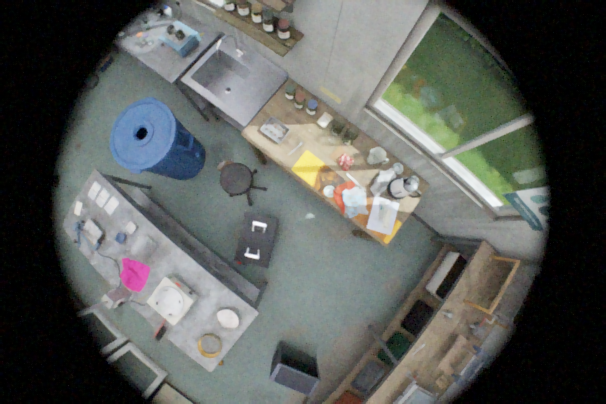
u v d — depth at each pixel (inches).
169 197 104.01
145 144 71.56
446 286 90.07
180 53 70.11
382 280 104.34
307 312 102.04
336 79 59.10
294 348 100.47
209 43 73.78
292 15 47.62
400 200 71.50
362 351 101.32
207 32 74.13
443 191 70.11
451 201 71.55
